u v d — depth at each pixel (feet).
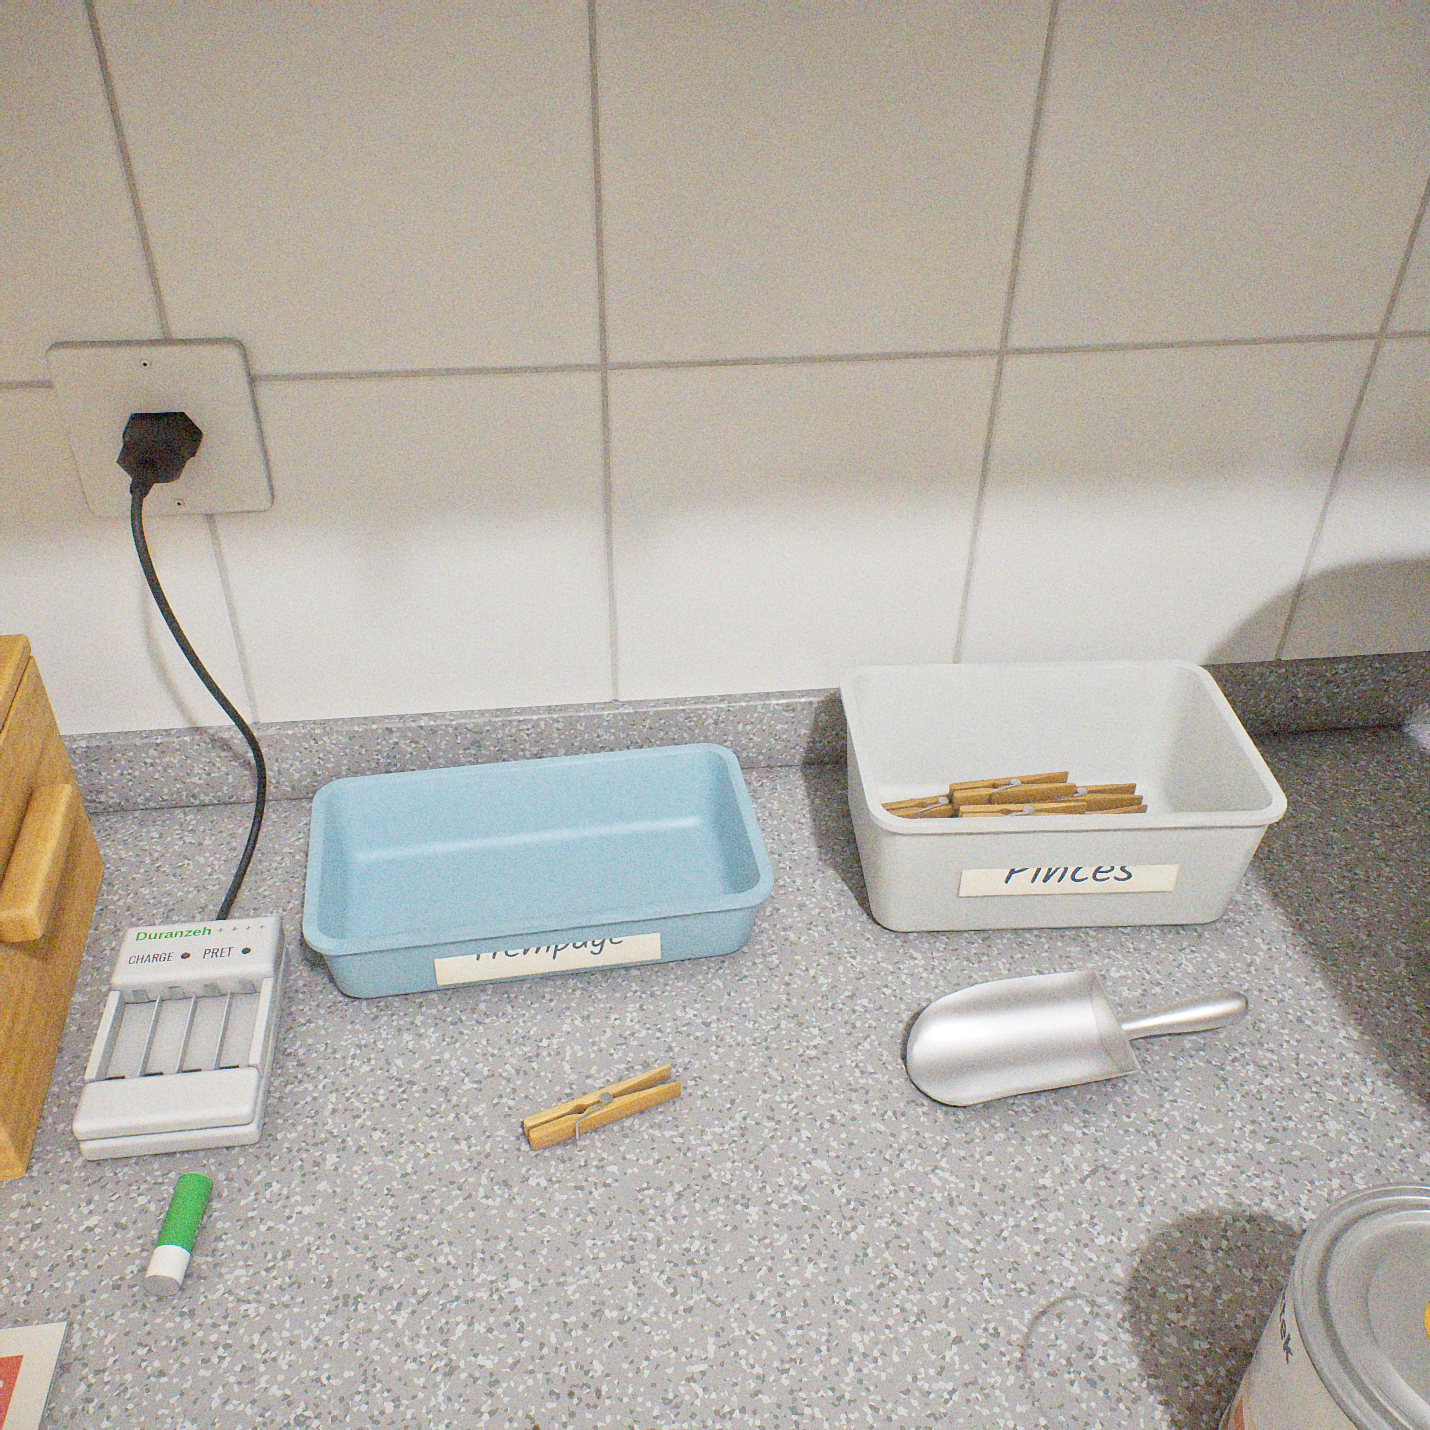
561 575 2.458
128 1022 2.141
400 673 2.539
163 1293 1.824
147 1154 1.995
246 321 2.127
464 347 2.191
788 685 2.664
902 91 2.045
